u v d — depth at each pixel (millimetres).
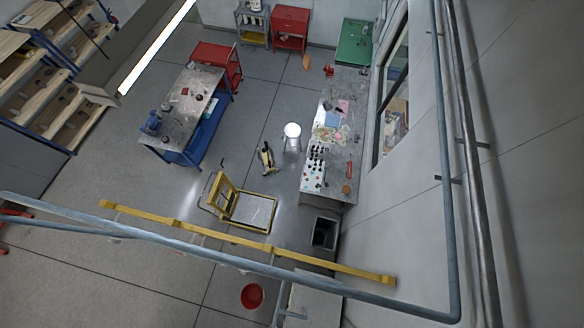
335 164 2909
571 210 555
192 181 3668
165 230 3317
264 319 2845
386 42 3080
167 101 3379
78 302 2893
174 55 4998
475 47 1091
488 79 954
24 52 3020
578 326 490
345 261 2624
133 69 645
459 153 1039
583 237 519
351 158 2951
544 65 712
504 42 907
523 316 609
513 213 709
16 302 2878
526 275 627
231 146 3971
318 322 2095
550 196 612
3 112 3086
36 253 3147
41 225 1092
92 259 3126
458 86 969
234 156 3883
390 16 3157
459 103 933
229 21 5124
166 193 3571
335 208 3299
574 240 535
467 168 802
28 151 3200
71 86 3845
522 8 850
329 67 3528
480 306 749
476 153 805
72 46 3592
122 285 2990
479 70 1025
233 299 2939
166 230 3317
